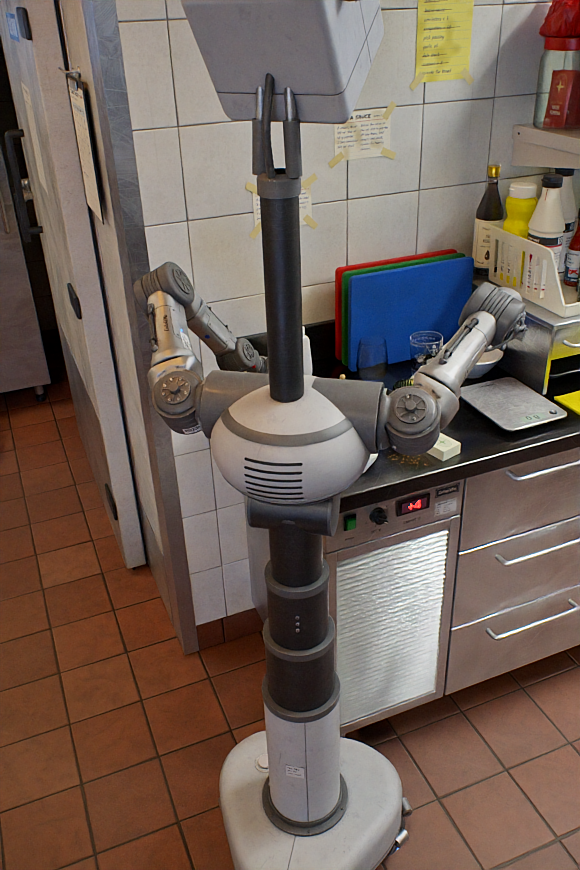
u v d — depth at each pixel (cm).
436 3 175.4
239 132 171.7
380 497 154.1
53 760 207.5
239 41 89.4
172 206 173.4
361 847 157.6
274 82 93.1
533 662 232.4
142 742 211.7
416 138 188.9
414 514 166.8
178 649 241.1
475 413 177.4
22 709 222.6
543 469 176.4
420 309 196.3
